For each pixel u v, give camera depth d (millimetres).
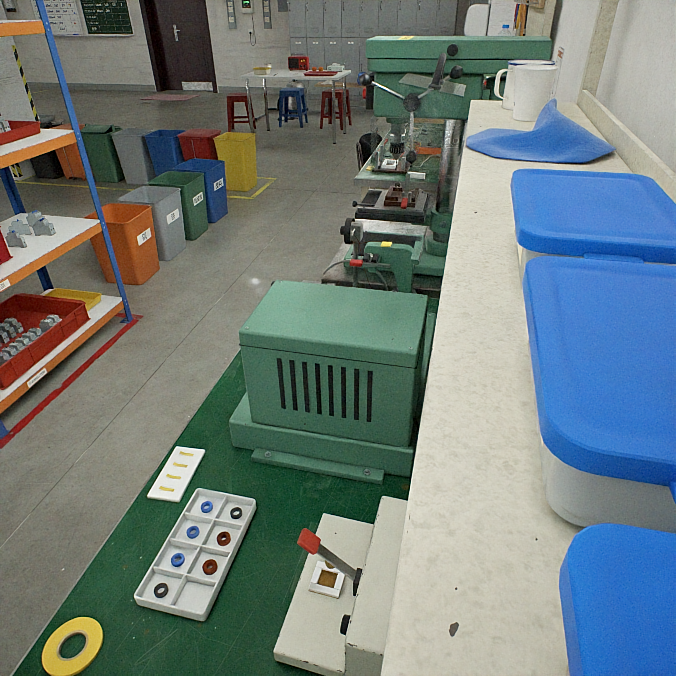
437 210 1572
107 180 4966
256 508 870
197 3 9100
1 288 1984
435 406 292
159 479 915
